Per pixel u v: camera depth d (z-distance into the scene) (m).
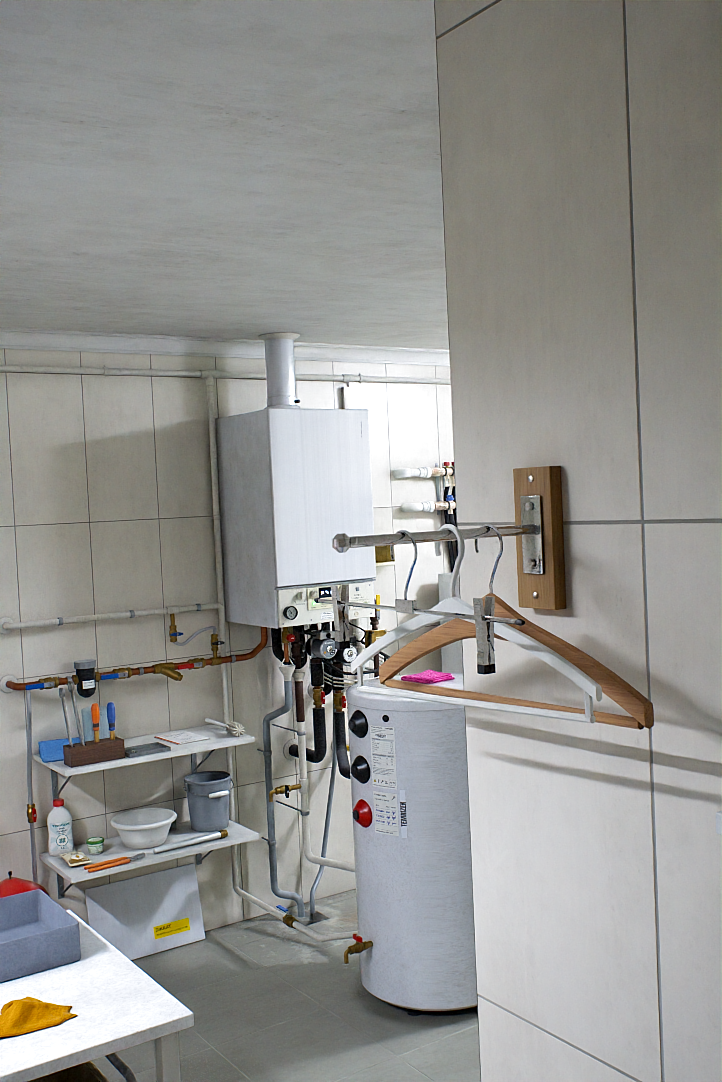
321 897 5.101
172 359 4.667
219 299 3.836
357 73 1.867
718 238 1.028
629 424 1.132
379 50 1.776
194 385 4.725
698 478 1.063
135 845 4.341
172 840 4.444
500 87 1.262
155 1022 2.228
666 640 1.108
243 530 4.620
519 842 1.313
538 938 1.295
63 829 4.316
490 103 1.278
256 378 4.894
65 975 2.475
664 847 1.126
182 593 4.698
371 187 2.551
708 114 1.029
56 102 1.936
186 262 3.238
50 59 1.752
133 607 4.574
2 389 4.267
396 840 3.848
